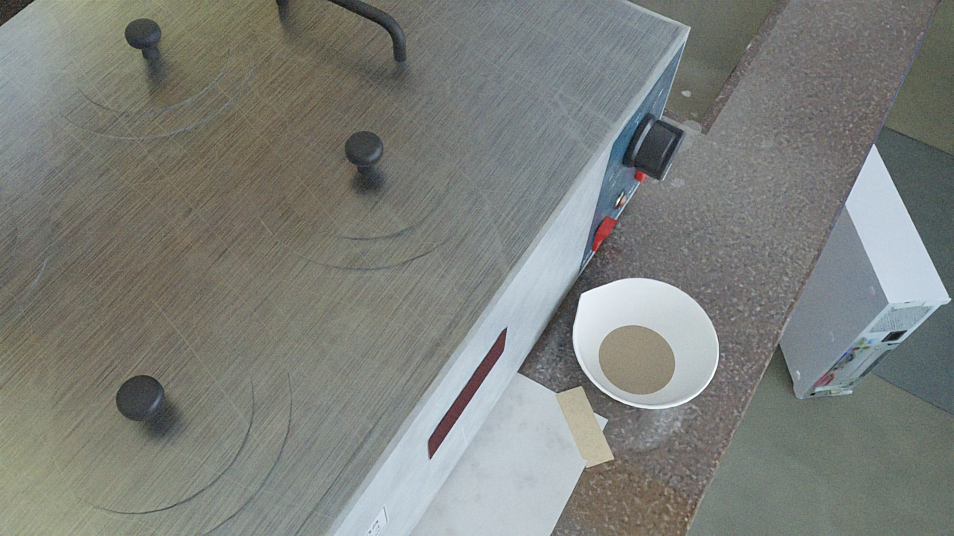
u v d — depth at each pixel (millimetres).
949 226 1675
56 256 372
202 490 315
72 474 317
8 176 393
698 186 594
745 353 525
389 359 347
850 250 1254
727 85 645
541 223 386
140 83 422
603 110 423
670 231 573
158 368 340
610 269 557
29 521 311
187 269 369
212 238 378
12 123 413
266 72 432
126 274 368
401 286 366
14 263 368
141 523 309
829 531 1355
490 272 372
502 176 398
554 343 527
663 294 514
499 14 459
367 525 352
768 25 681
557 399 506
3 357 346
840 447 1430
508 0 465
